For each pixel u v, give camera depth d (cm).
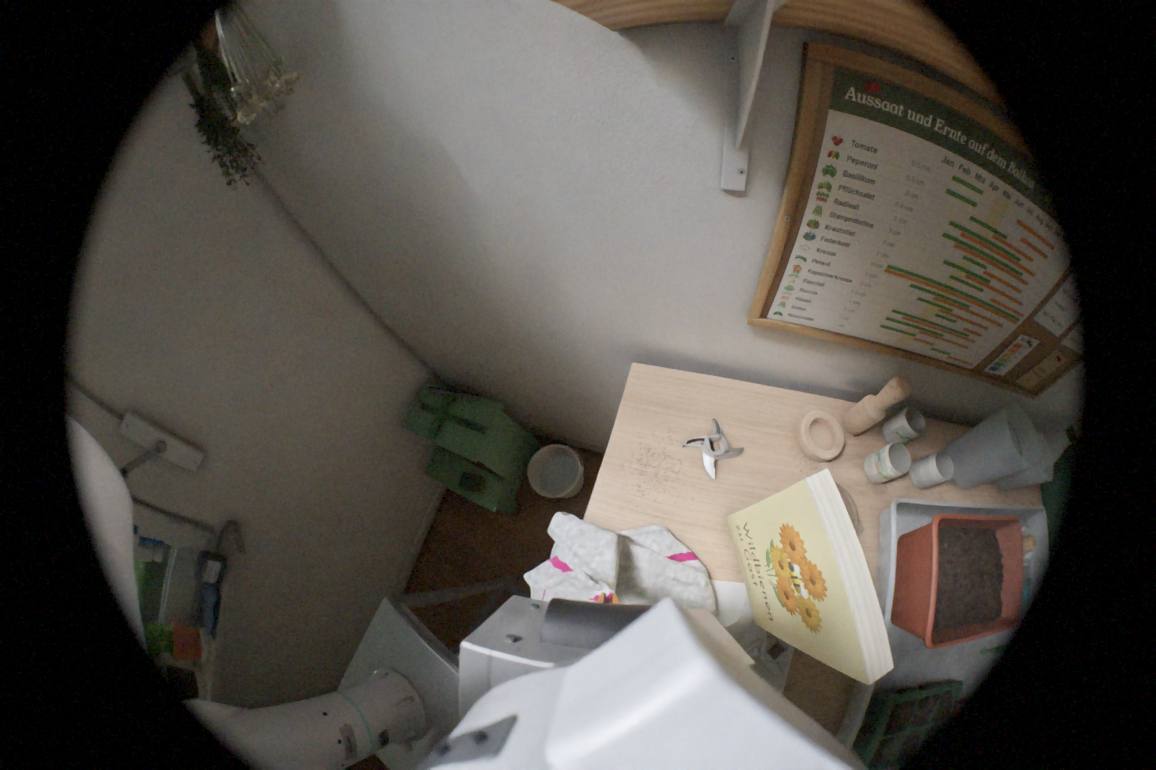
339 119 20.8
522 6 10.3
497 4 10.1
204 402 29.7
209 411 30.9
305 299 52.9
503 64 15.3
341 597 63.0
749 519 22.8
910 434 22.5
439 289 52.0
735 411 38.1
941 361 18.4
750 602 22.5
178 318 21.9
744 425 36.5
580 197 26.9
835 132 10.8
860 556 9.4
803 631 11.9
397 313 69.3
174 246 17.3
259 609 33.3
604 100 17.0
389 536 88.3
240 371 38.5
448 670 27.8
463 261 42.4
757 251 24.3
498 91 17.9
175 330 21.6
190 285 23.3
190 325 25.0
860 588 8.3
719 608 23.8
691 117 16.0
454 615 84.1
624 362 52.4
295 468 54.0
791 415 35.0
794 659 16.7
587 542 28.8
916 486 21.2
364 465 78.2
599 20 8.7
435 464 103.2
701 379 42.6
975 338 12.9
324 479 63.3
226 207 26.0
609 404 71.3
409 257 45.5
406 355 91.5
